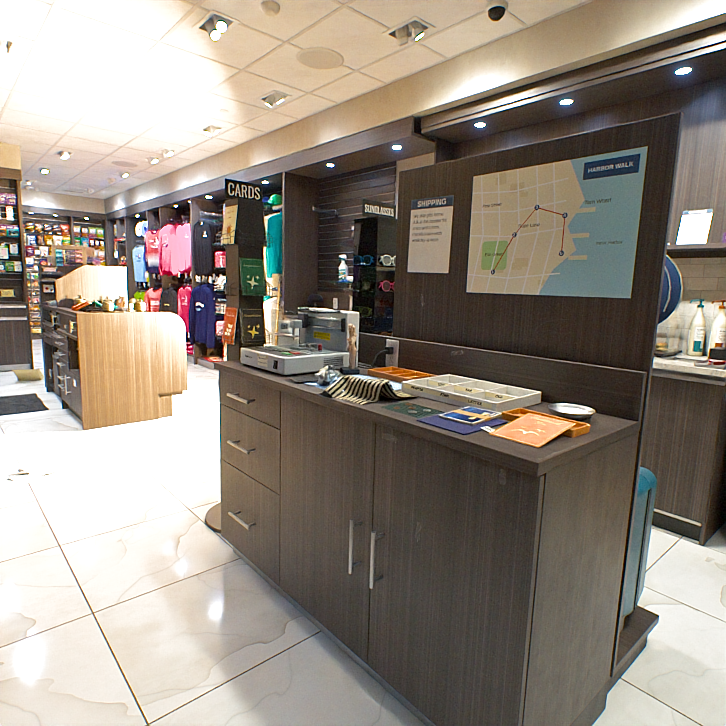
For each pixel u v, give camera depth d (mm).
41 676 1542
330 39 3230
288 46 3342
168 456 3497
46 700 1455
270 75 3818
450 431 1188
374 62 3533
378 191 4771
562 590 1157
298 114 4677
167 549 2291
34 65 3769
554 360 1500
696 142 2812
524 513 1045
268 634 1757
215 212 7245
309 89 4069
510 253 1632
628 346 1379
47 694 1476
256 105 4476
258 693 1503
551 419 1228
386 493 1368
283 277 5339
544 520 1046
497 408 1356
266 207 5656
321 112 4561
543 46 2937
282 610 1888
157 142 5787
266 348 2011
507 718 1120
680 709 1493
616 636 1469
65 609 1856
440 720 1281
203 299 6868
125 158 6593
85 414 4012
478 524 1138
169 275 7993
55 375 4899
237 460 2047
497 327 1692
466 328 1790
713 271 2795
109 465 3295
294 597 1788
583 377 1436
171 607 1886
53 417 4375
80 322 3898
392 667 1408
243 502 2036
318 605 1673
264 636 1747
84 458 3408
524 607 1063
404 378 1760
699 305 2799
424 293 1928
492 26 3008
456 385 1599
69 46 3442
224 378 2078
